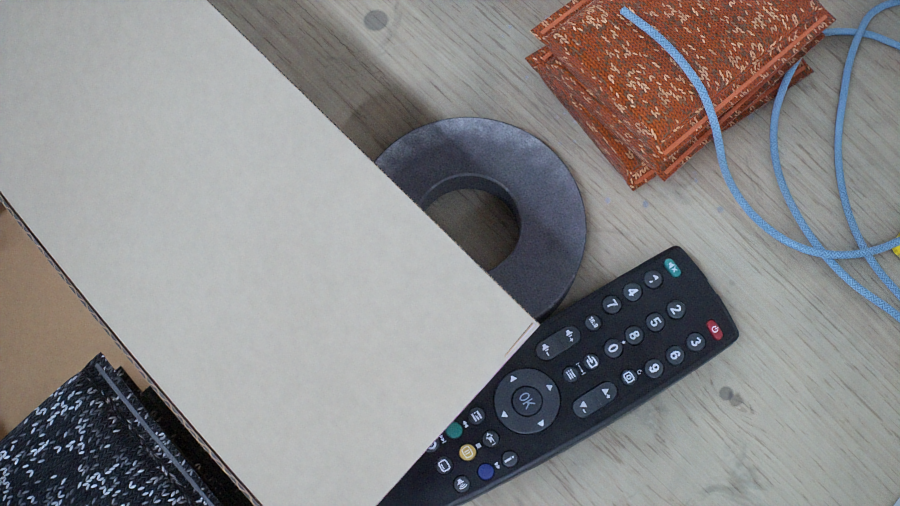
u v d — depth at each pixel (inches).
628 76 18.41
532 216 19.32
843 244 19.86
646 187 20.30
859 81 21.02
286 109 13.52
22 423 15.63
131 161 14.55
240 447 14.10
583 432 17.90
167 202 14.34
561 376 18.19
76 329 19.46
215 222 14.04
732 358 19.18
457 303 12.76
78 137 14.91
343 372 13.42
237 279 13.95
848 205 19.90
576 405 17.99
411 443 13.11
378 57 21.32
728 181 19.17
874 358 19.12
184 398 14.42
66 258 15.12
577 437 17.88
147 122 14.40
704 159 20.48
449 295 12.80
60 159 15.07
